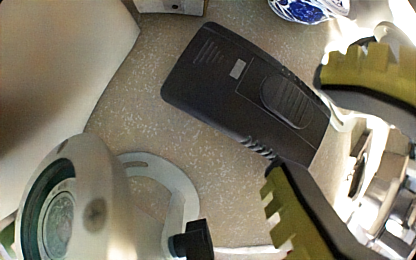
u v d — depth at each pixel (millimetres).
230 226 131
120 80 107
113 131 112
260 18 109
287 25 111
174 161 119
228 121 85
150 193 121
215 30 77
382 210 147
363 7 53
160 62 108
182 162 119
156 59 108
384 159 880
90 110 102
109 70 94
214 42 81
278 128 87
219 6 105
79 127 98
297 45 114
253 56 84
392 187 143
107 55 80
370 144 124
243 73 85
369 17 55
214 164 122
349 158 137
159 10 97
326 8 52
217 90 82
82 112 92
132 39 95
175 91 80
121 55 95
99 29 57
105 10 51
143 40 105
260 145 88
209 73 83
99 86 95
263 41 112
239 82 85
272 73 84
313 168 131
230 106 84
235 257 139
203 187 123
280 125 87
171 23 104
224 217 129
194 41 80
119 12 63
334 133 129
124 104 110
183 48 108
